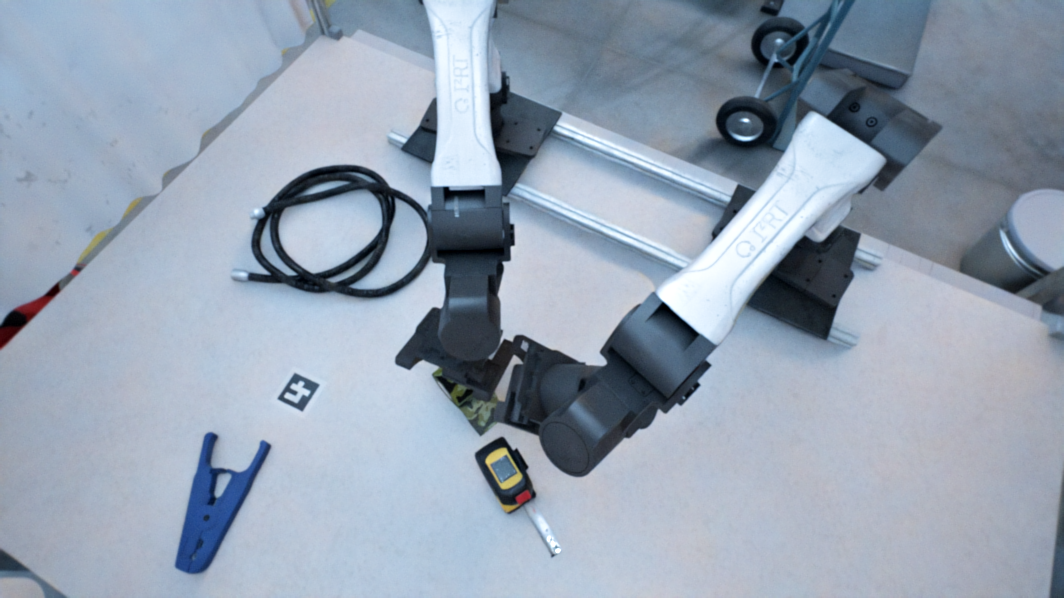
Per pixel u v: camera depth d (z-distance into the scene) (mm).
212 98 944
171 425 746
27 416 749
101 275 843
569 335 809
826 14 1881
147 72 820
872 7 2212
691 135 2023
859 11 2200
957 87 2144
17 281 786
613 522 700
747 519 703
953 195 1920
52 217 799
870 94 459
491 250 579
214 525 679
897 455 740
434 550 683
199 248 865
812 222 426
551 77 2141
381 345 799
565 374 563
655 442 744
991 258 1649
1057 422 762
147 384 770
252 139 961
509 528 695
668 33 2256
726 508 708
